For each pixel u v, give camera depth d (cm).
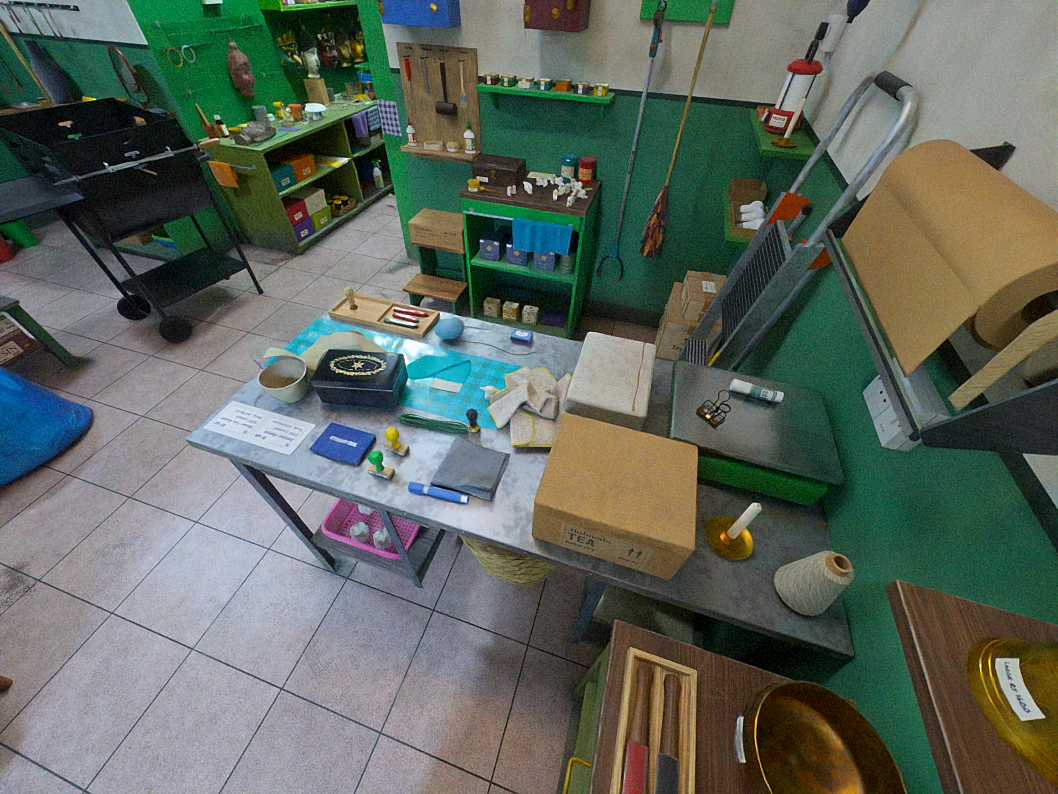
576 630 109.2
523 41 174.1
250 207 285.2
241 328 241.5
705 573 70.1
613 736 56.5
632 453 71.2
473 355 107.1
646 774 52.2
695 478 68.1
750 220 156.8
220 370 216.8
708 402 82.8
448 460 82.6
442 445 87.2
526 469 83.6
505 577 132.9
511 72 183.1
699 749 55.8
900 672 54.1
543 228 181.3
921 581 54.3
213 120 267.5
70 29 232.9
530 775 111.8
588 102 182.1
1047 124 52.4
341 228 333.4
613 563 70.9
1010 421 35.7
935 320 44.4
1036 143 53.3
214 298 261.7
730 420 79.7
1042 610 40.1
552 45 172.1
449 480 79.1
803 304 111.8
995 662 31.0
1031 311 40.2
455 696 123.4
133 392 204.5
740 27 151.7
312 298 264.4
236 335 237.0
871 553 64.4
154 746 113.9
